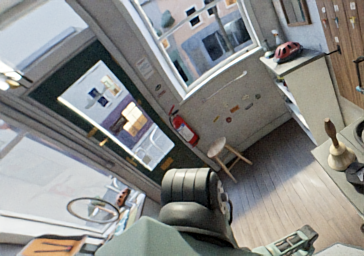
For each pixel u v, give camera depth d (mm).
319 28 897
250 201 1349
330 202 1258
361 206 355
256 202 1336
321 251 785
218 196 173
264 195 1382
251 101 1661
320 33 927
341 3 588
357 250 766
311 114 1252
